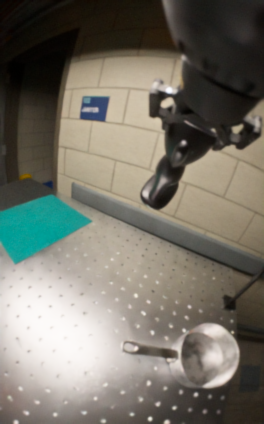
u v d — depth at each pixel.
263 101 0.385
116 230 0.776
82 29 0.526
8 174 1.471
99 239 0.691
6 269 0.425
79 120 0.819
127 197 0.885
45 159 2.179
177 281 0.551
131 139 0.740
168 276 0.569
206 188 0.671
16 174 1.579
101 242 0.677
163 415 0.129
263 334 0.748
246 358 0.702
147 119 0.664
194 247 0.785
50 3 0.413
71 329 0.328
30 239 0.580
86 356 0.269
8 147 1.334
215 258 0.750
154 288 0.510
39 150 1.998
